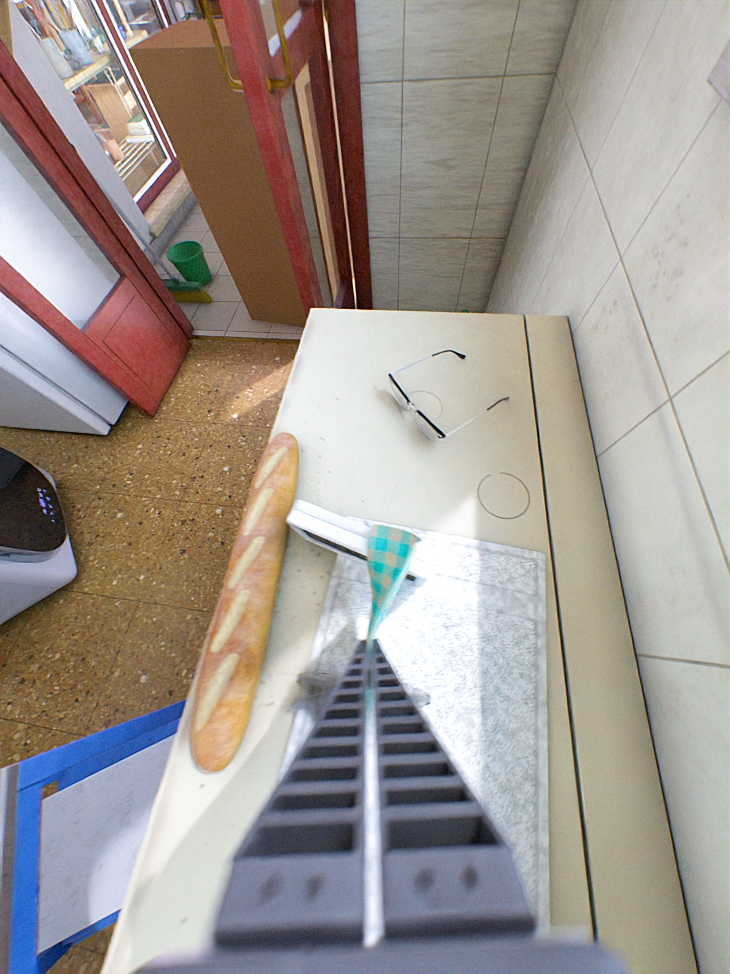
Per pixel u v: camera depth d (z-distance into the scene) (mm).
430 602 363
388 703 137
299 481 447
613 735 304
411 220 1038
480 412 479
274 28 915
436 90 779
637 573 343
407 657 340
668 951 245
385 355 543
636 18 437
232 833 291
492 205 973
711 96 305
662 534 315
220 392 1528
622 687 320
